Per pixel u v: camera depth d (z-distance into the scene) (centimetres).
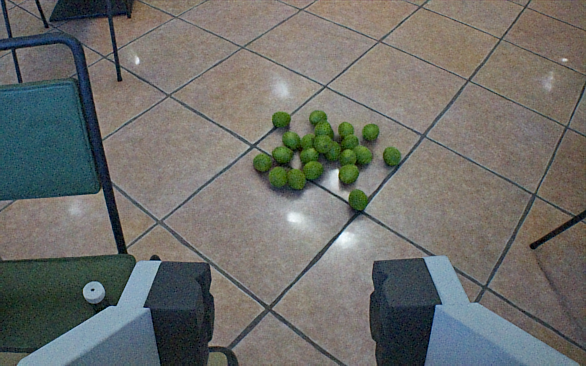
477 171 161.0
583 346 112.7
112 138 186.2
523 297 125.4
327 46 220.6
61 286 88.3
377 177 163.0
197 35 234.2
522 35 220.5
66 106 79.2
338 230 149.0
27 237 154.9
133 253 148.4
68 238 153.8
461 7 241.5
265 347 124.0
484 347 6.8
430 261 8.9
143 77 212.8
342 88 198.2
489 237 141.4
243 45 225.3
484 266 134.4
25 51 236.8
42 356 7.3
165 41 232.4
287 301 133.3
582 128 171.6
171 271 9.5
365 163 165.5
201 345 9.0
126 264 91.7
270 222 153.3
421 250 141.1
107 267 91.1
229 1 256.6
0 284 89.0
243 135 182.4
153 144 182.3
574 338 114.5
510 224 143.9
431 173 162.3
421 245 142.2
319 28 232.0
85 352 7.4
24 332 81.8
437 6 242.8
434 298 7.9
